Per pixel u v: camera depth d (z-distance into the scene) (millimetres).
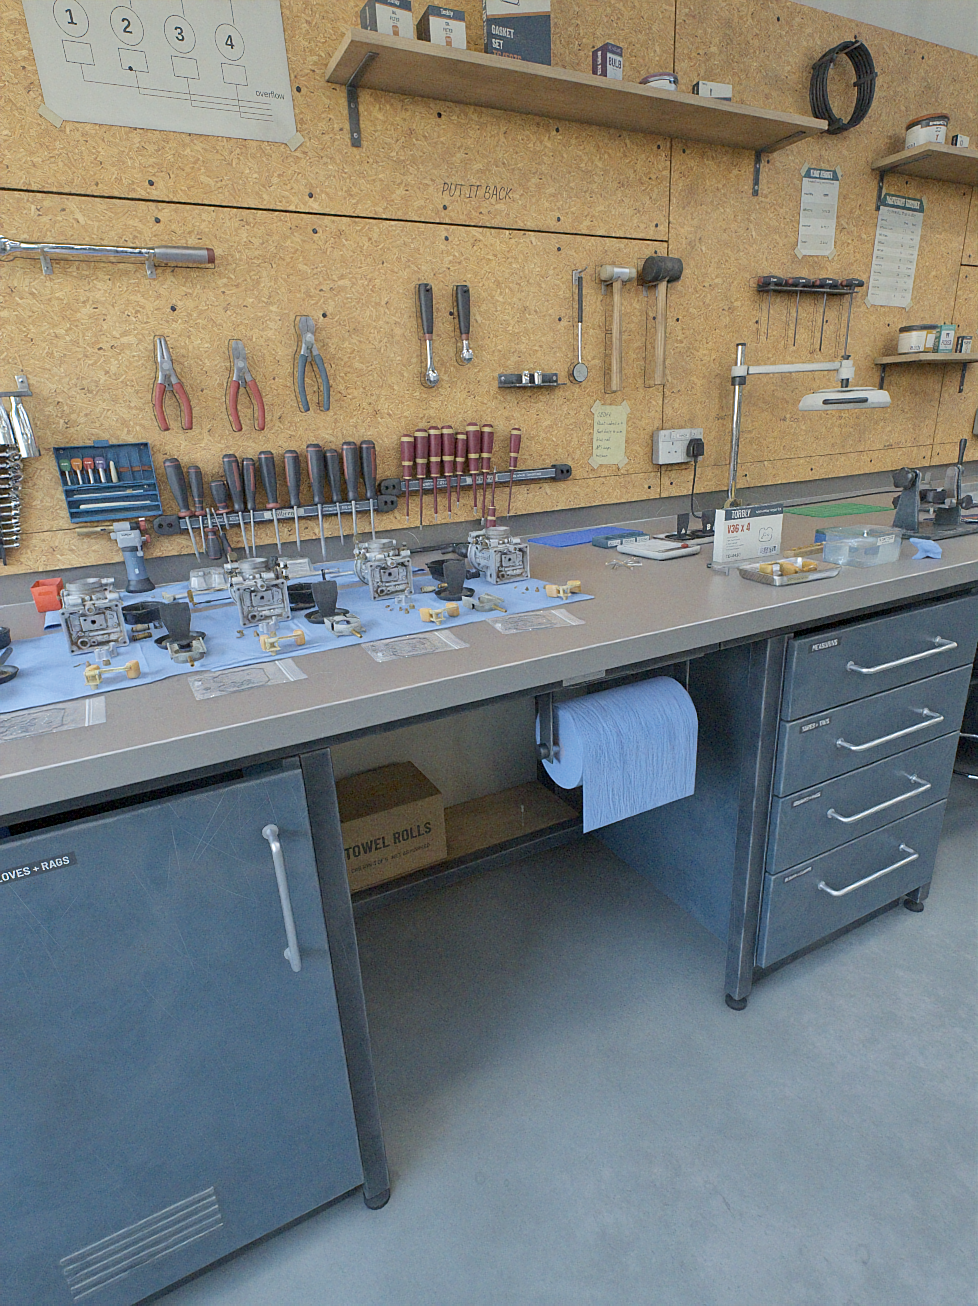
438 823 1676
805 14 1775
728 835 1426
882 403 1555
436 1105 1288
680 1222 1083
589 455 1836
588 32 1539
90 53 1171
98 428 1321
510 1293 1006
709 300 1877
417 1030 1450
